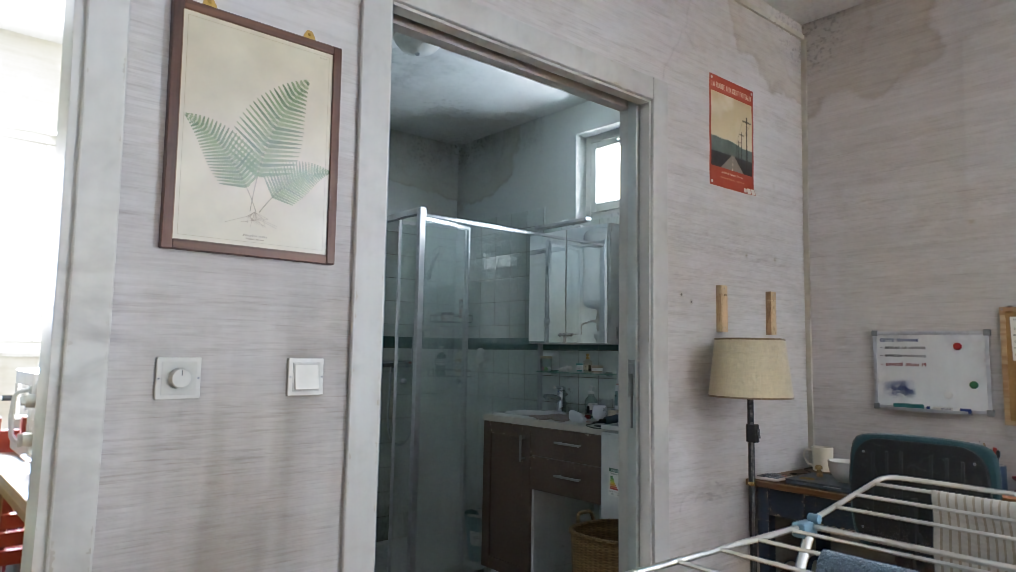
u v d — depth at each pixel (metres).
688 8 2.604
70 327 1.277
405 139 4.761
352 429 1.618
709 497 2.515
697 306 2.537
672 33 2.532
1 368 3.282
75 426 1.274
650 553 2.284
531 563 3.548
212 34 1.470
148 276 1.378
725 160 2.699
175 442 1.392
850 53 2.983
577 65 2.178
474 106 4.238
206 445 1.428
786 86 3.040
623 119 2.501
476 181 4.861
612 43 2.316
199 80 1.447
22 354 3.318
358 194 1.663
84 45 1.325
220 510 1.439
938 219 2.687
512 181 4.571
